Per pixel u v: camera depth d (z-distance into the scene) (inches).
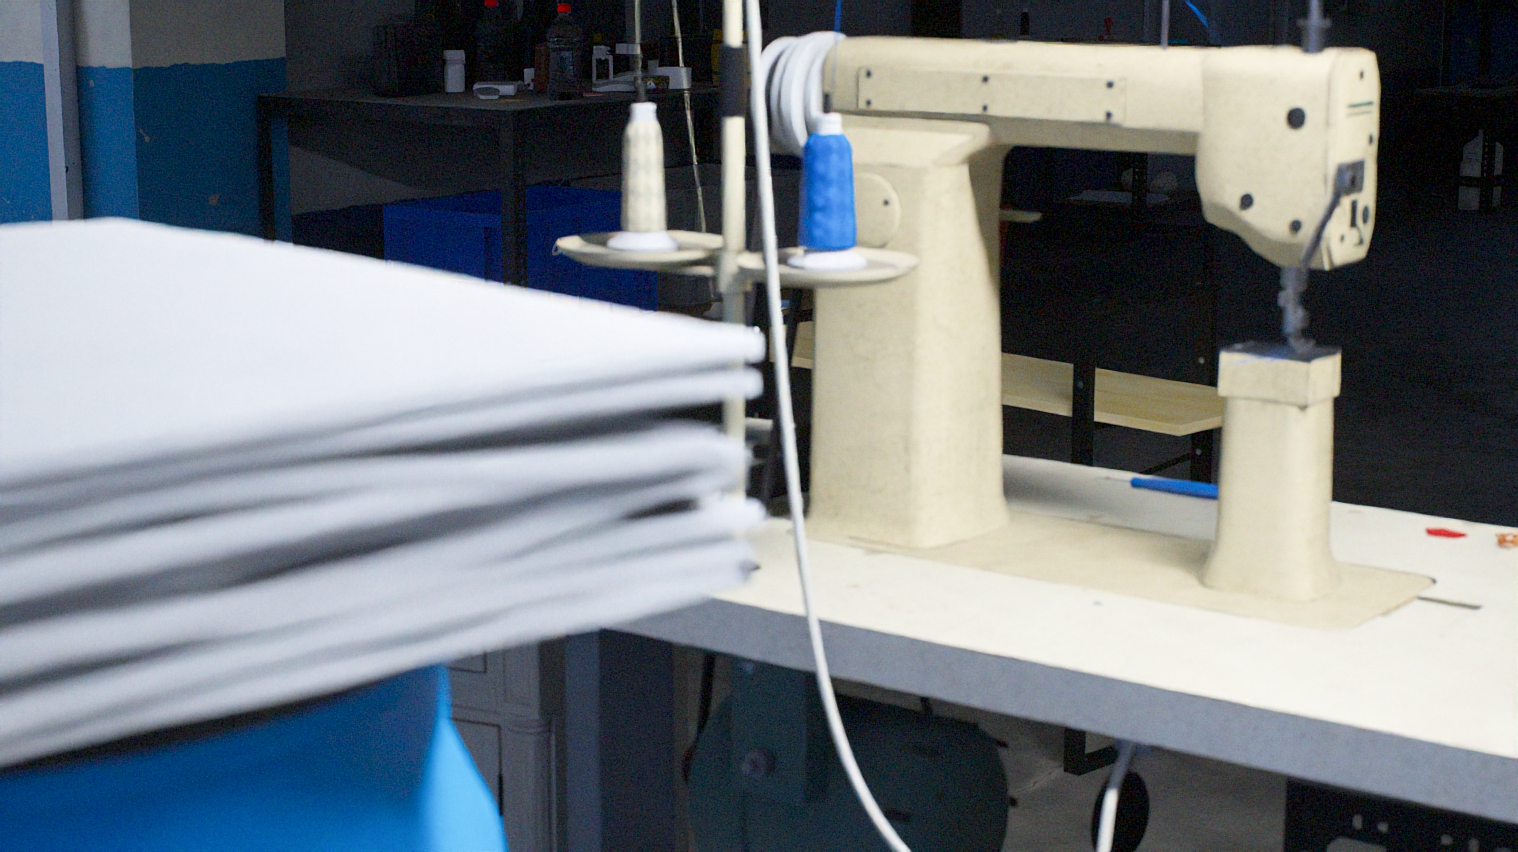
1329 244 68.77
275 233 252.73
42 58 243.32
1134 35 408.53
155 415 26.08
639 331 31.10
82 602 25.43
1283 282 70.14
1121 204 372.73
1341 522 80.18
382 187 275.50
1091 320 140.20
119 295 34.18
